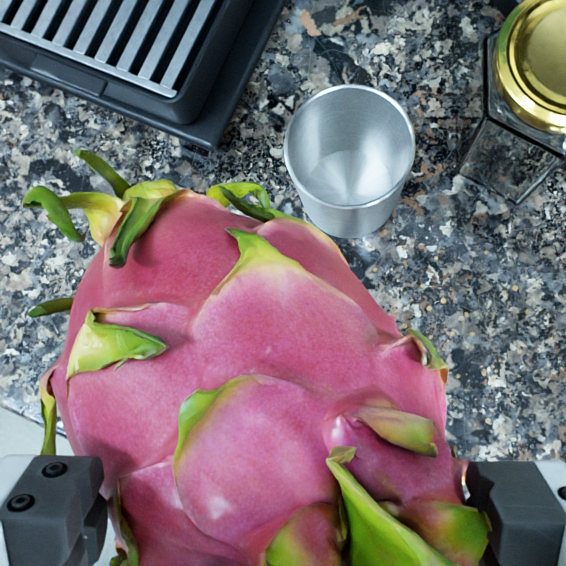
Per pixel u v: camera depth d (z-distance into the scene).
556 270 0.335
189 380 0.097
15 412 0.351
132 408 0.100
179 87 0.352
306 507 0.083
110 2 0.334
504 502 0.087
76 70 0.328
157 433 0.097
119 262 0.109
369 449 0.089
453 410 0.329
